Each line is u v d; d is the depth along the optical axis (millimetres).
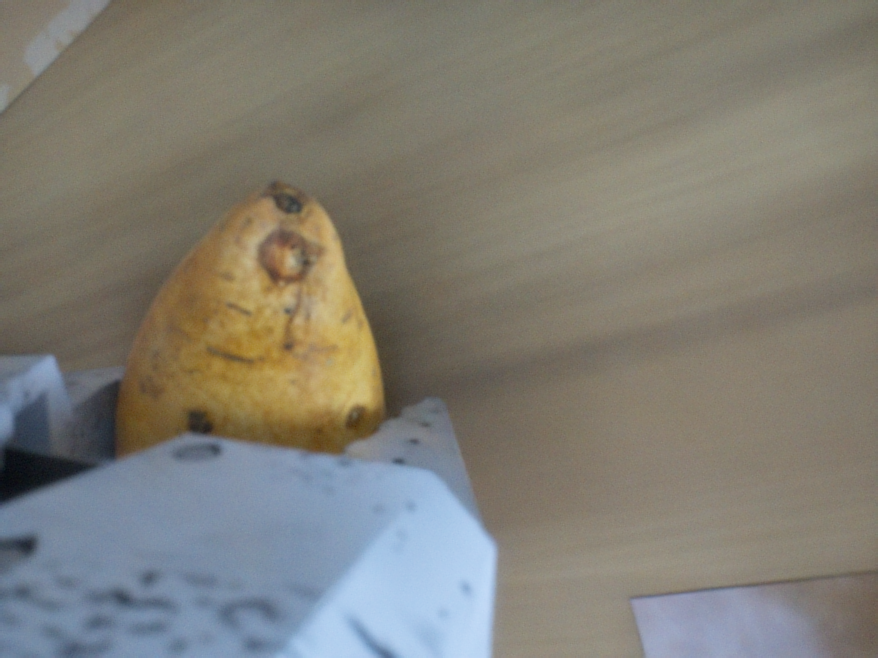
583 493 131
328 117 137
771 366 117
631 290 122
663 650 130
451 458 83
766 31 109
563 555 134
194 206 151
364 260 139
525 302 129
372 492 53
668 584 128
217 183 148
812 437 116
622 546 130
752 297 116
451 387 137
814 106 109
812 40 108
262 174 144
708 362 120
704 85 114
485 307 132
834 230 110
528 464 134
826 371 114
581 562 133
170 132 150
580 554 133
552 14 120
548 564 135
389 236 136
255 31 139
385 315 139
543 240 126
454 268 133
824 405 115
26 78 160
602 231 123
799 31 108
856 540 116
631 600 131
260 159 143
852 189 109
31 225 167
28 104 162
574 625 136
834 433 115
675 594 128
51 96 159
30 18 158
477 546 55
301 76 138
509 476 135
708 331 119
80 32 154
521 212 127
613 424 127
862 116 107
